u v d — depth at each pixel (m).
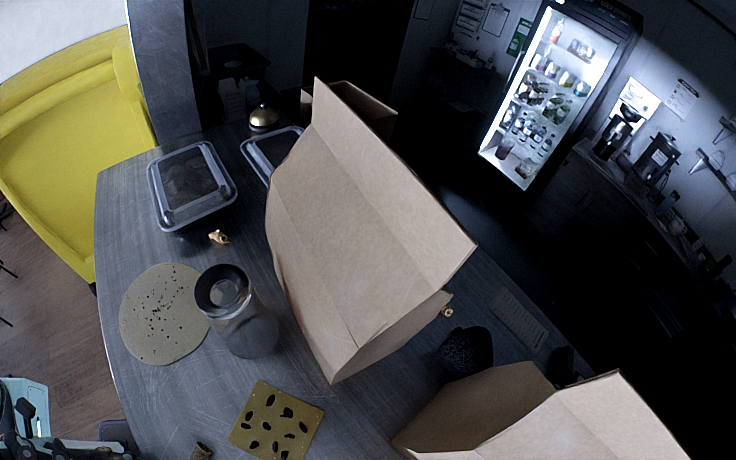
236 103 0.805
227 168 0.552
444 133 3.059
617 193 1.429
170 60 0.437
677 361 1.285
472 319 0.442
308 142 0.247
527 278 1.917
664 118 1.274
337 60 4.103
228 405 0.282
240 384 0.305
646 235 1.338
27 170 0.464
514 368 0.215
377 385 0.346
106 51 0.503
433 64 2.747
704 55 0.773
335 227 0.212
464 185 2.478
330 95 0.199
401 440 0.270
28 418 0.083
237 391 0.297
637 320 1.660
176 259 0.393
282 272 0.294
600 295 1.791
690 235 1.326
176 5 0.355
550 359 0.630
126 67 0.524
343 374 0.291
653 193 1.543
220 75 1.016
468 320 0.439
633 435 0.086
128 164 0.496
